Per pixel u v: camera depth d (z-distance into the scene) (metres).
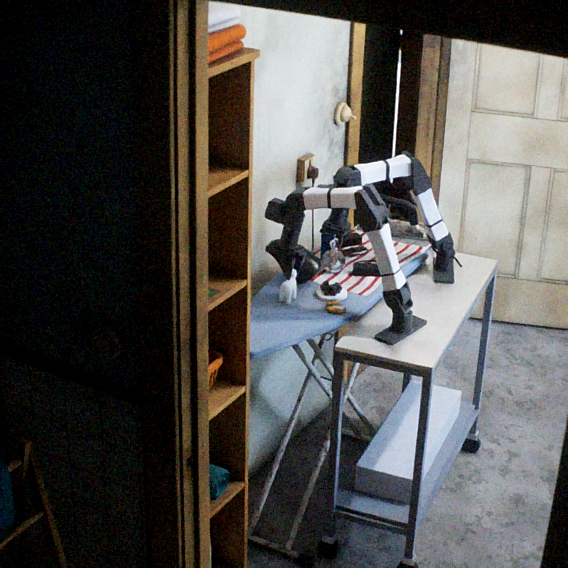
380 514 3.662
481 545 3.868
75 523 2.835
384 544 3.865
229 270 3.154
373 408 4.661
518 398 4.760
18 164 2.475
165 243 2.315
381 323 3.580
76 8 2.231
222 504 3.337
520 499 4.114
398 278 3.453
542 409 4.684
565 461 1.930
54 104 2.355
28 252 2.562
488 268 3.978
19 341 2.693
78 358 2.607
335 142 4.138
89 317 2.537
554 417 4.629
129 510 2.706
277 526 3.940
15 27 2.333
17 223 2.545
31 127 2.414
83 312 2.541
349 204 3.417
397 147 6.068
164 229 2.303
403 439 3.882
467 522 3.985
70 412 2.681
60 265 2.523
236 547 3.561
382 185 6.072
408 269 3.851
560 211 5.089
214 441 3.432
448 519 3.999
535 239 5.160
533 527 3.963
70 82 2.311
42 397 2.714
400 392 4.781
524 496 4.131
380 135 5.889
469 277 3.906
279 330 3.423
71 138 2.366
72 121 2.347
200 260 2.388
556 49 1.752
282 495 4.105
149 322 2.421
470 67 4.886
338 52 3.983
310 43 3.787
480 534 3.924
